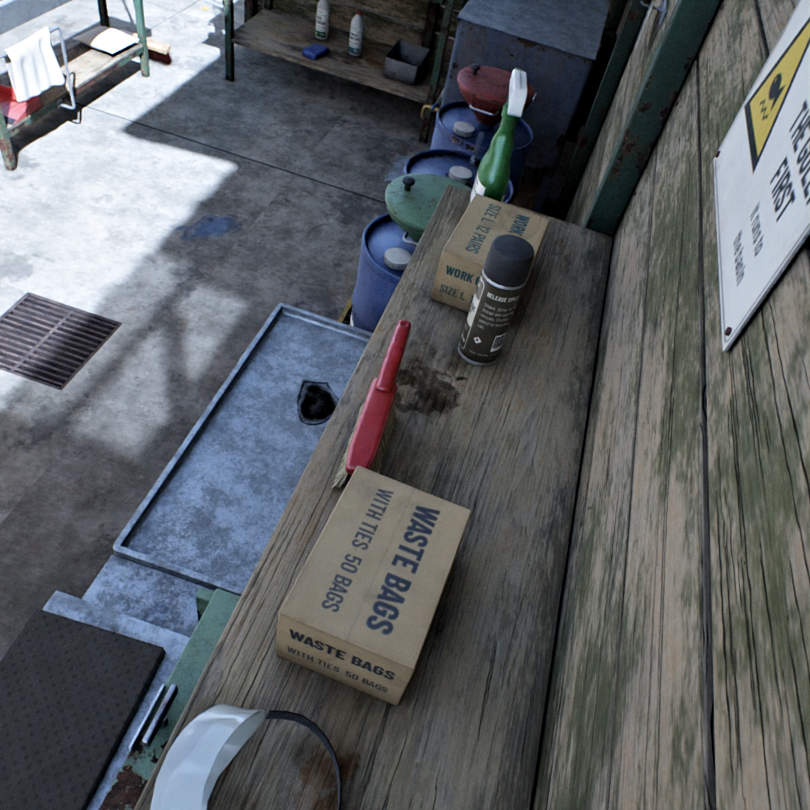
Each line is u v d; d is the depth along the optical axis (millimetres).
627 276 1134
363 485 778
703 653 445
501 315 1017
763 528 422
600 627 667
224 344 2759
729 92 869
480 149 2435
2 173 3197
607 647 628
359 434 877
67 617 1022
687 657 463
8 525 2101
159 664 997
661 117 1252
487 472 956
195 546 1319
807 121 557
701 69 1100
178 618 1224
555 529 914
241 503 1399
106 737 918
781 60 679
